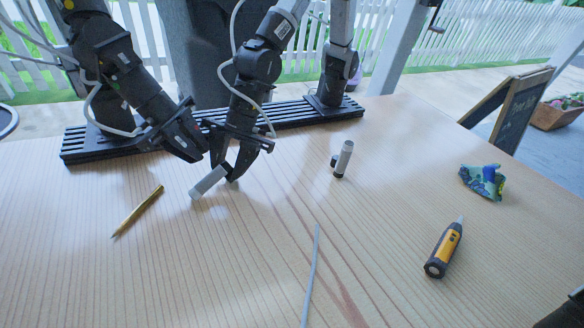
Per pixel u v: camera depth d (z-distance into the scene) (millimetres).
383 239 480
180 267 395
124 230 430
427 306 396
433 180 631
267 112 723
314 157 641
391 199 563
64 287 355
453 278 437
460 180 644
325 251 447
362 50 3262
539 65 5144
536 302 424
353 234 481
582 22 2231
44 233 410
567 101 2694
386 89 1558
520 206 599
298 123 729
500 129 1355
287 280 400
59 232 414
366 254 452
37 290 349
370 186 586
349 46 650
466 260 468
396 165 658
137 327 330
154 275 381
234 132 482
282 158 623
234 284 386
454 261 463
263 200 516
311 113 746
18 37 1863
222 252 422
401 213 535
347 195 556
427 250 474
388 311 383
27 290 348
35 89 2232
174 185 517
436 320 382
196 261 405
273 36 425
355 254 449
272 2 1417
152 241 421
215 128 492
